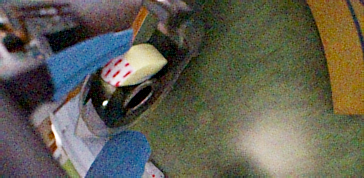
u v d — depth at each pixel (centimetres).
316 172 11.1
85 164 81.0
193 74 8.8
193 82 9.3
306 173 11.6
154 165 21.6
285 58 6.4
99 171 6.5
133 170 7.4
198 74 8.7
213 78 8.7
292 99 8.0
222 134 12.1
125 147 8.0
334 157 9.5
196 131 12.9
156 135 15.7
